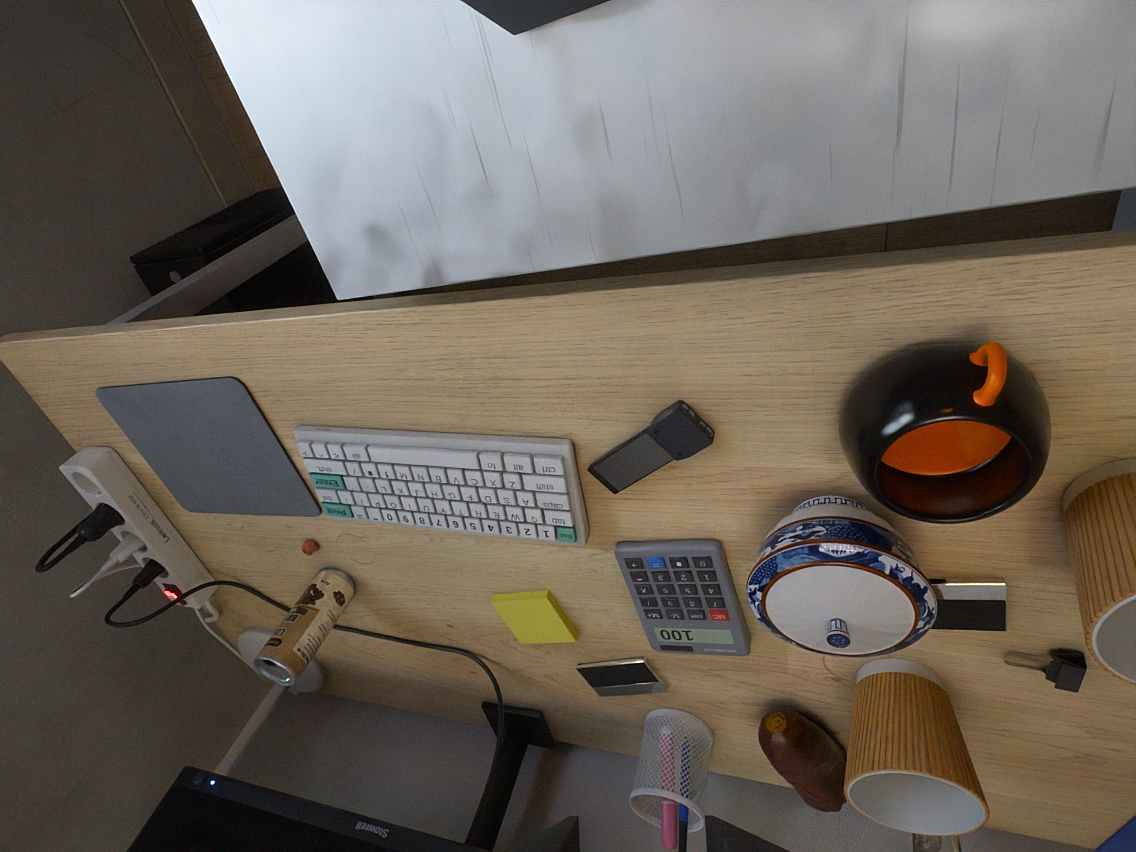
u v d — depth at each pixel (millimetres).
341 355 566
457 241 417
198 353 625
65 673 1034
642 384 486
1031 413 356
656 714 751
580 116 347
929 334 397
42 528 1004
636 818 812
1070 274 354
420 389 561
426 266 436
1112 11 259
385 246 436
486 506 597
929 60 286
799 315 415
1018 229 984
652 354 467
